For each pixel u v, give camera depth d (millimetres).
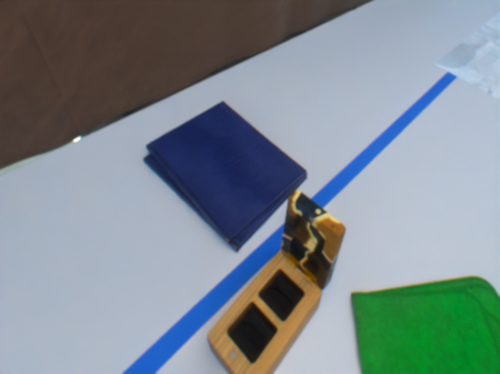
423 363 330
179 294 366
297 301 345
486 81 706
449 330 353
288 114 590
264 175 467
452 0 1003
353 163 519
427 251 422
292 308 342
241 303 332
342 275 393
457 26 882
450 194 489
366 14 895
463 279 398
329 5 851
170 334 339
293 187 467
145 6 501
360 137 562
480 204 480
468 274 405
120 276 375
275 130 560
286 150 529
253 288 343
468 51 791
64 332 334
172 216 432
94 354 323
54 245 395
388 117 603
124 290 365
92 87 504
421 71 717
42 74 443
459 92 672
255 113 586
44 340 329
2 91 421
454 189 496
